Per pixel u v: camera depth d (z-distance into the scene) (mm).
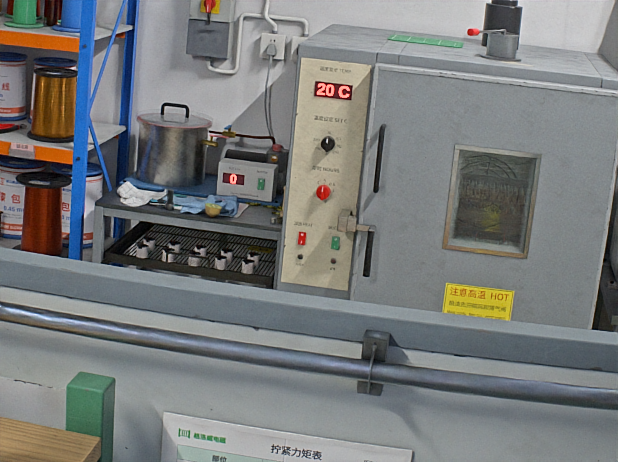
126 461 1185
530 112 3170
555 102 3153
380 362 1081
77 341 1173
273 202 3839
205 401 1157
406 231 3284
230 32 4038
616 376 1077
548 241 3214
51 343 1179
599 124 3139
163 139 3894
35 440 1067
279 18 4030
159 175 3917
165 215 3646
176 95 4160
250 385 1146
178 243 3858
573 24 3869
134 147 4219
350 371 1076
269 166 3856
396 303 3322
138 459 1182
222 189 3863
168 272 4270
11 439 1062
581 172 3168
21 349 1187
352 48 3317
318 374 1088
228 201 3703
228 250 3842
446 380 1061
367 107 3319
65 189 4059
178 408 1164
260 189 3829
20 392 1133
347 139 3341
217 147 4162
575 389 1044
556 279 3226
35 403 1132
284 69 4074
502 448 1108
